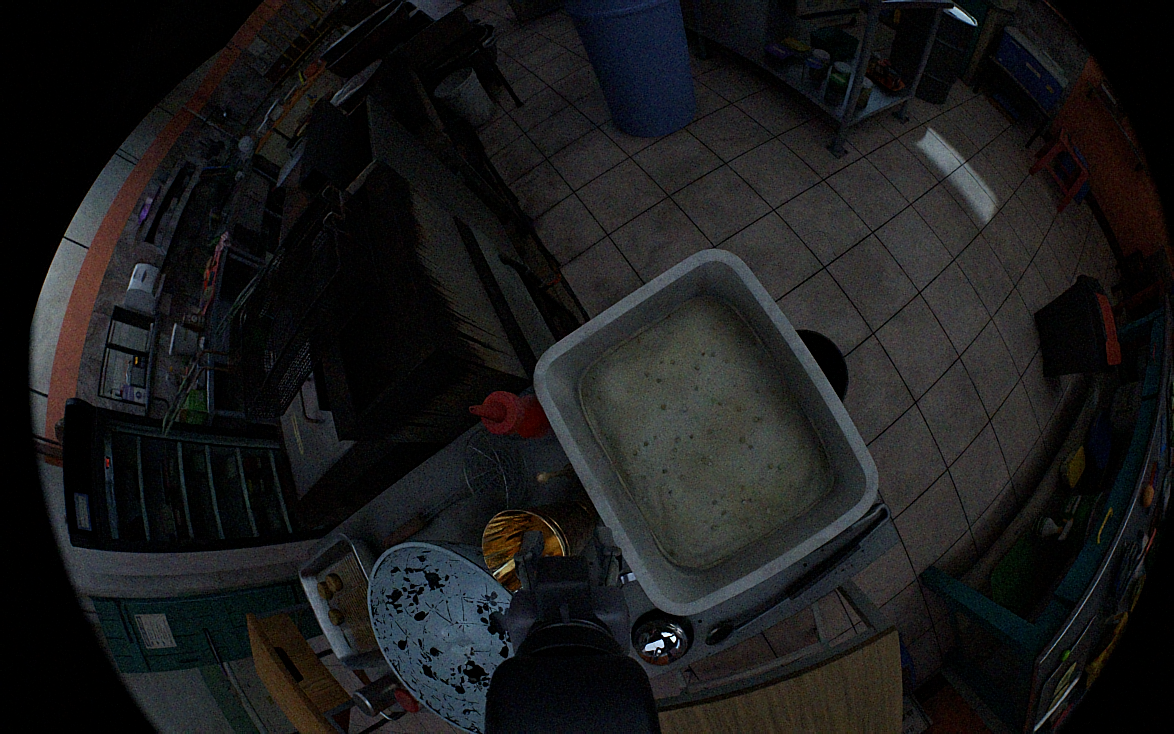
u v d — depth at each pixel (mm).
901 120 1203
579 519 385
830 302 1227
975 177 1041
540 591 124
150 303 917
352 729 1509
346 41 952
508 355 585
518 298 818
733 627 354
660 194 1497
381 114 690
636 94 1293
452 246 629
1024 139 867
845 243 1238
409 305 407
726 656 1091
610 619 131
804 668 332
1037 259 869
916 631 855
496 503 488
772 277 1307
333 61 1049
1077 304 529
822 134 1330
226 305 1316
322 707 513
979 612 491
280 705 525
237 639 889
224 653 728
